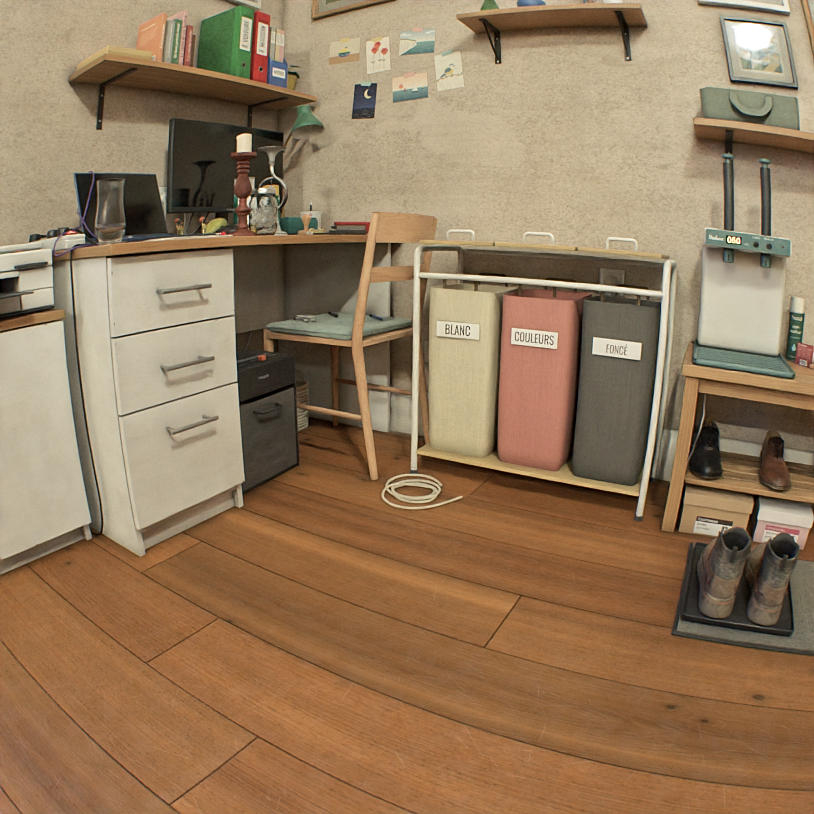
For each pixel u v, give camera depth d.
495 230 1.913
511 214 1.870
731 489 1.338
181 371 1.340
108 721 0.758
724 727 0.719
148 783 0.646
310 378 2.405
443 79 1.866
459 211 1.964
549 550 1.376
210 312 1.394
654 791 0.624
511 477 1.832
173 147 1.671
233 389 1.503
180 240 1.247
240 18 1.676
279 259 2.325
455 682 0.927
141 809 0.592
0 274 1.056
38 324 1.256
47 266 1.281
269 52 1.864
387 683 0.927
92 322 1.194
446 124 1.907
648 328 1.412
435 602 1.176
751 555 1.153
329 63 2.083
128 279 1.164
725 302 1.464
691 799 0.588
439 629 1.083
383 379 2.220
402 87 1.954
